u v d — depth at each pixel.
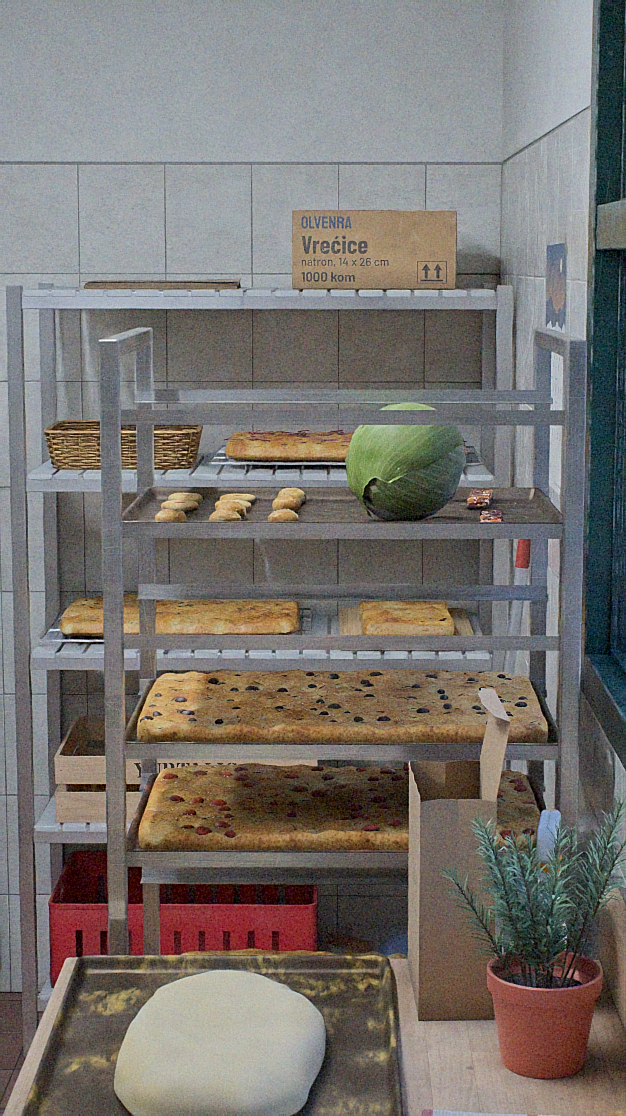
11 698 4.687
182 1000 2.233
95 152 4.490
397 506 2.621
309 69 4.457
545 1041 2.131
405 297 4.067
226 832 2.640
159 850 2.616
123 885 2.593
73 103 4.474
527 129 3.845
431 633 4.214
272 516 2.610
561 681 2.547
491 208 4.500
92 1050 2.218
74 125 4.482
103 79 4.465
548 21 3.449
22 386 4.099
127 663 4.190
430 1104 2.080
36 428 4.588
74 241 4.522
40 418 4.584
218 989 2.273
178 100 4.471
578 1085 2.129
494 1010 2.180
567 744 2.557
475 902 2.292
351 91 4.464
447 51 4.448
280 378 4.564
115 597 2.534
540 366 2.914
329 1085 2.125
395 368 4.558
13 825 4.734
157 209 4.509
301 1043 2.126
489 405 4.530
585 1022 2.146
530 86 3.784
